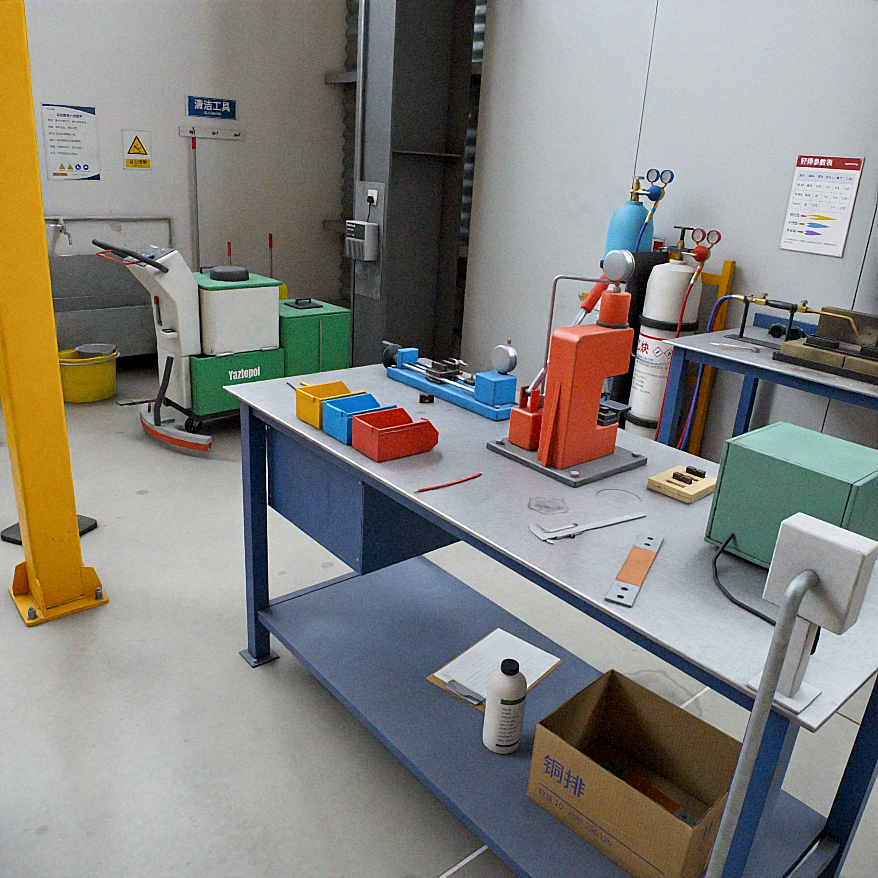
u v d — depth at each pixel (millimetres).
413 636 2123
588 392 1525
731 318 3511
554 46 3994
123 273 5155
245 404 1974
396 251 4795
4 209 1985
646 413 3597
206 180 5358
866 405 2434
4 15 1847
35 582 2362
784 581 893
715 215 3477
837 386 2457
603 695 1723
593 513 1398
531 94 4174
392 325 4959
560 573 1181
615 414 1618
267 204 5719
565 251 4196
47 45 4461
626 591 1132
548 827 1525
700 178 3500
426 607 2267
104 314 4688
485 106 4455
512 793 1605
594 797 1454
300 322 4007
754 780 984
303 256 6059
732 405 3587
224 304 3674
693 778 1611
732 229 3426
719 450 3684
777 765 960
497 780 1638
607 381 1594
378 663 1998
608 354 1529
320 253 6152
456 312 5291
